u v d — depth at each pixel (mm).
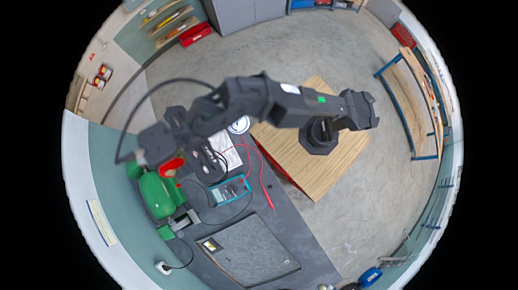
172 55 1615
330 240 1421
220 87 224
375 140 1512
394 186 1461
